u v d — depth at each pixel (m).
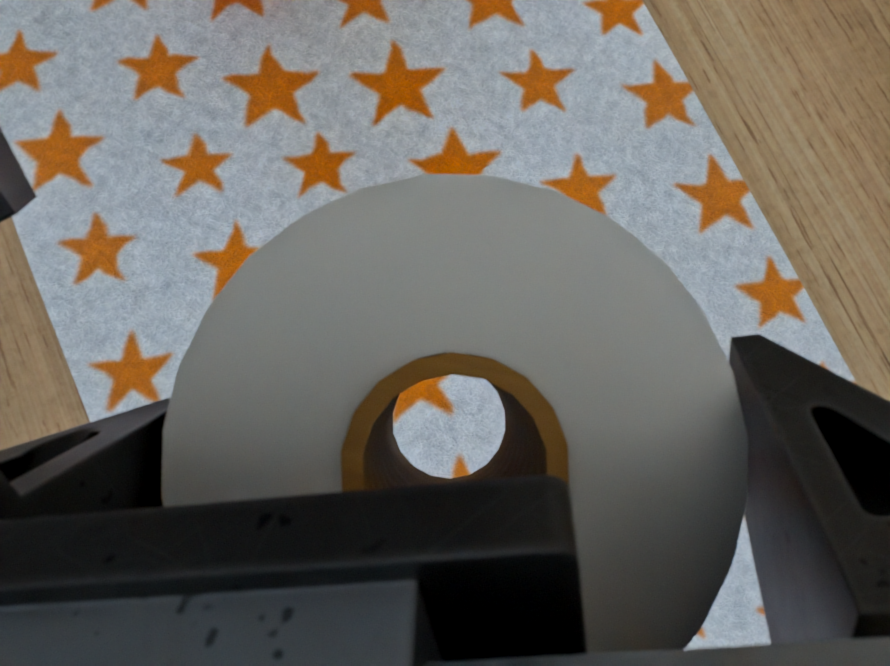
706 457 0.100
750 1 0.294
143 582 0.056
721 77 0.287
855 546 0.075
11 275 0.252
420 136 0.268
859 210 0.280
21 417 0.243
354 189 0.263
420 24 0.277
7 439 0.241
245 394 0.100
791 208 0.278
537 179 0.269
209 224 0.257
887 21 0.297
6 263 0.253
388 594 0.054
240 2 0.274
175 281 0.252
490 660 0.055
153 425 0.103
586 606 0.100
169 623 0.056
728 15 0.292
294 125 0.266
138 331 0.248
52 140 0.258
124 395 0.244
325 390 0.100
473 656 0.061
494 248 0.100
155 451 0.103
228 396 0.100
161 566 0.057
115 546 0.059
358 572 0.055
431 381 0.252
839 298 0.272
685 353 0.100
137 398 0.244
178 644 0.054
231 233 0.257
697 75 0.286
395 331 0.100
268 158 0.263
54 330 0.249
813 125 0.286
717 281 0.267
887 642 0.051
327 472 0.100
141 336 0.248
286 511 0.059
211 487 0.100
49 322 0.250
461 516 0.056
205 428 0.100
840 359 0.264
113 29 0.269
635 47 0.282
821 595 0.080
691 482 0.100
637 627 0.100
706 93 0.285
